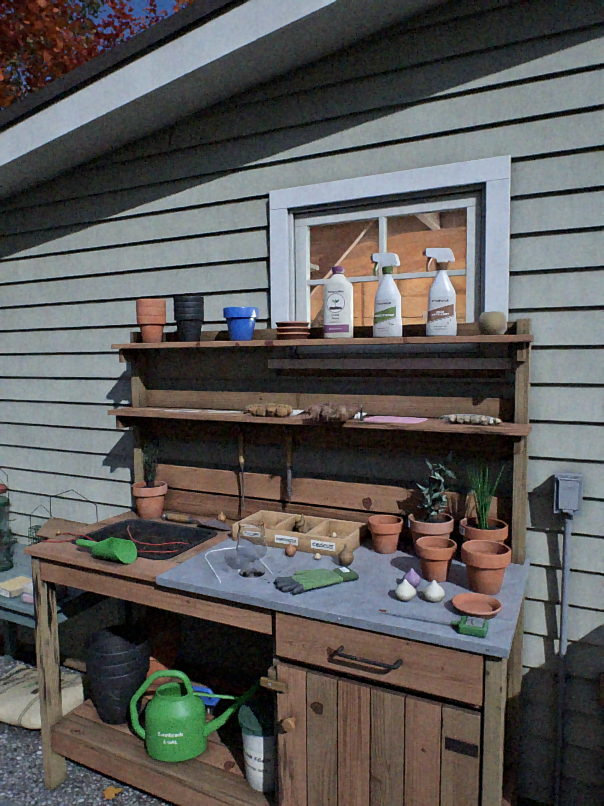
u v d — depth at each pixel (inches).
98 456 102.10
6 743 87.98
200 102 84.35
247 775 67.00
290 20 68.34
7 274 108.57
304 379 82.41
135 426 92.57
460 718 51.29
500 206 68.26
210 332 86.69
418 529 68.71
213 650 93.63
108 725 77.95
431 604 57.37
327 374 81.40
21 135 89.86
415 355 74.97
